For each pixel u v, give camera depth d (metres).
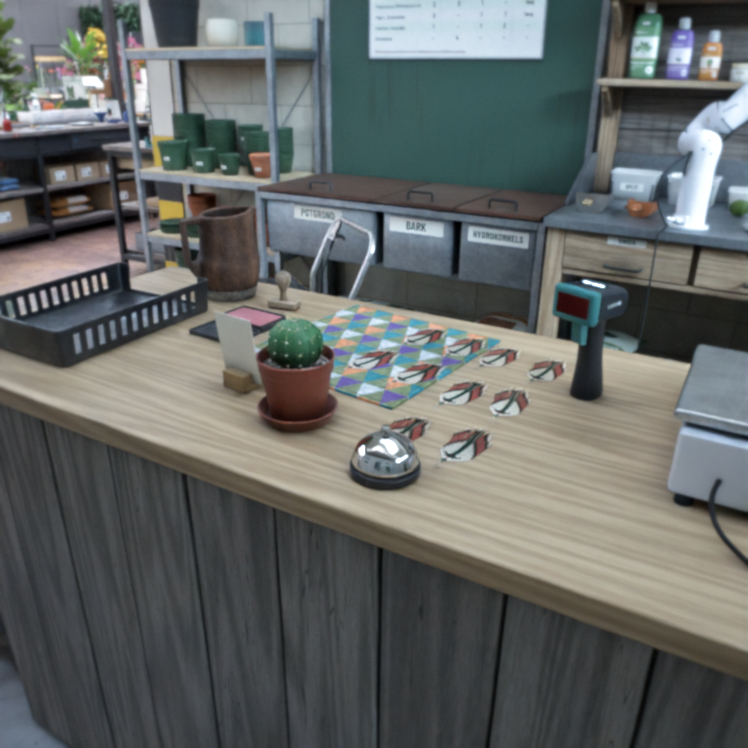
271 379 0.866
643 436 0.896
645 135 2.810
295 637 0.907
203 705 1.096
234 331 0.982
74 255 5.435
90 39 11.607
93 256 5.409
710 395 0.770
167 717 1.175
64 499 1.092
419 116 3.269
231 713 1.065
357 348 1.160
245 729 1.061
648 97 2.755
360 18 3.244
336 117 3.494
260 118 3.770
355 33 3.283
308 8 3.397
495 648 0.737
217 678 1.048
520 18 2.877
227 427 0.908
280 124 3.719
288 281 1.334
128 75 3.600
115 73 8.586
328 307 1.372
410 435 0.893
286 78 3.600
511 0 2.870
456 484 0.788
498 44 2.960
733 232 2.226
